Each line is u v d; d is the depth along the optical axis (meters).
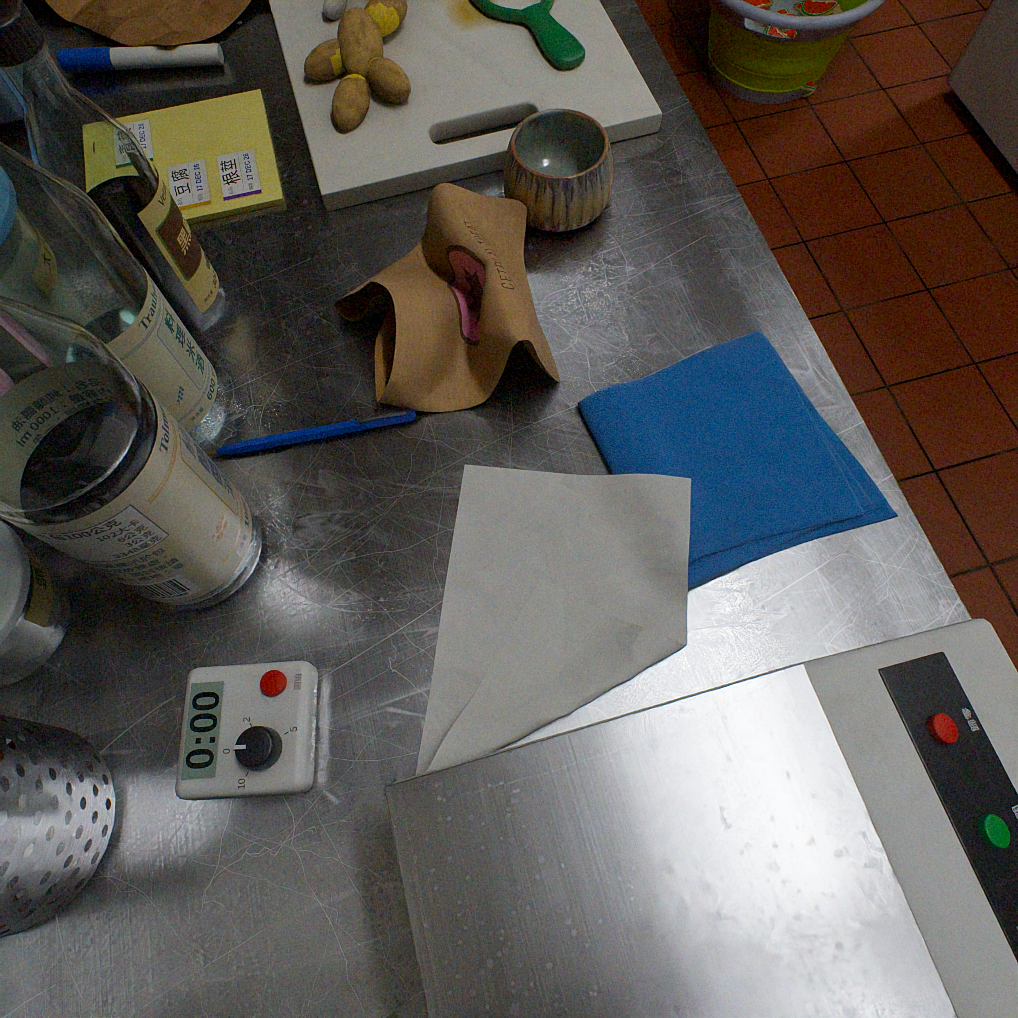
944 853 0.307
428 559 0.452
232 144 0.591
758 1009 0.266
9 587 0.381
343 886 0.380
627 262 0.542
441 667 0.423
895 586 0.439
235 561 0.420
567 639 0.428
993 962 0.291
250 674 0.402
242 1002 0.361
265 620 0.438
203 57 0.625
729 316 0.520
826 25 1.554
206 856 0.387
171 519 0.348
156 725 0.415
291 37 0.624
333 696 0.419
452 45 0.615
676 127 0.597
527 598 0.439
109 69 0.629
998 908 0.302
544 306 0.527
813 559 0.447
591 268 0.540
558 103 0.585
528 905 0.281
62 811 0.345
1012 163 1.647
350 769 0.403
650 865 0.286
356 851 0.387
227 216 0.568
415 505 0.466
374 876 0.382
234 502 0.410
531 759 0.302
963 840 0.312
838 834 0.289
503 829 0.292
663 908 0.280
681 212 0.560
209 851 0.388
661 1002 0.268
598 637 0.427
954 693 0.350
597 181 0.519
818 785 0.296
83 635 0.437
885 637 0.427
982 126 1.699
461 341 0.510
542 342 0.473
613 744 0.304
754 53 1.680
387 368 0.494
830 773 0.298
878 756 0.319
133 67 0.629
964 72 1.709
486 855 0.288
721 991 0.269
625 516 0.456
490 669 0.422
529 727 0.402
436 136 0.590
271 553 0.455
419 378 0.475
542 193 0.518
